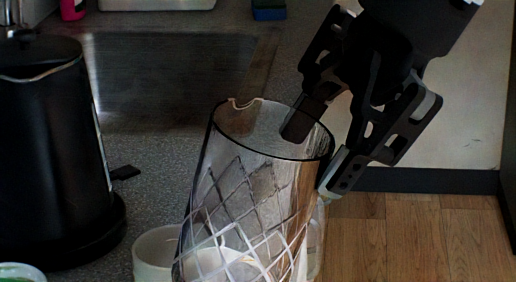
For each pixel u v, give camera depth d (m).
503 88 2.812
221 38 1.672
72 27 1.723
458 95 2.842
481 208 2.887
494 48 2.761
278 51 1.556
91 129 0.898
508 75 2.791
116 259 0.914
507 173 2.762
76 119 0.873
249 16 1.773
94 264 0.904
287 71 1.455
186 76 1.706
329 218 2.852
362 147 0.566
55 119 0.854
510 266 2.544
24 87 0.819
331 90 0.647
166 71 1.708
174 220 0.991
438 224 2.796
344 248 2.674
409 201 2.948
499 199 2.912
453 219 2.823
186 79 1.708
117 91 1.734
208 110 1.725
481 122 2.870
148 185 1.074
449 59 2.795
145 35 1.687
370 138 0.562
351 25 0.620
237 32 1.666
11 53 0.856
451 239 2.704
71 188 0.881
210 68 1.695
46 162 0.859
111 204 0.944
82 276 0.883
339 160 0.585
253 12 1.768
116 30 1.694
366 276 2.524
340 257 2.625
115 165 1.129
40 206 0.871
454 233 2.738
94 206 0.908
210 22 1.737
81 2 1.775
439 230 2.760
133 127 1.239
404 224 2.802
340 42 0.650
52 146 0.858
